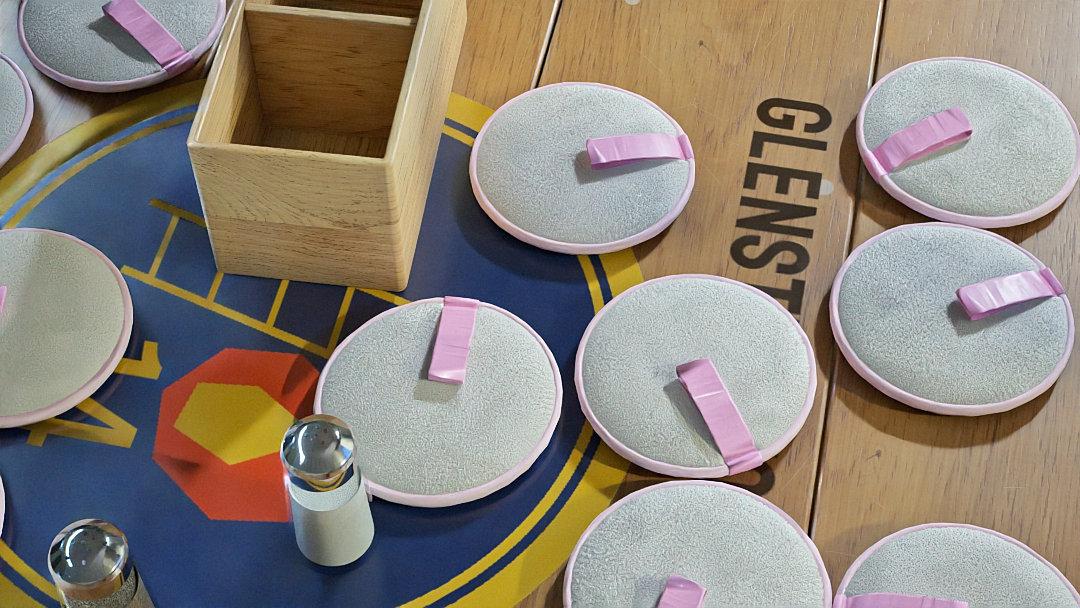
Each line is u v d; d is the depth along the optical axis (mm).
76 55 1044
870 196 997
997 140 999
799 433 908
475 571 865
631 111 1016
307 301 958
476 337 925
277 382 929
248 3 953
